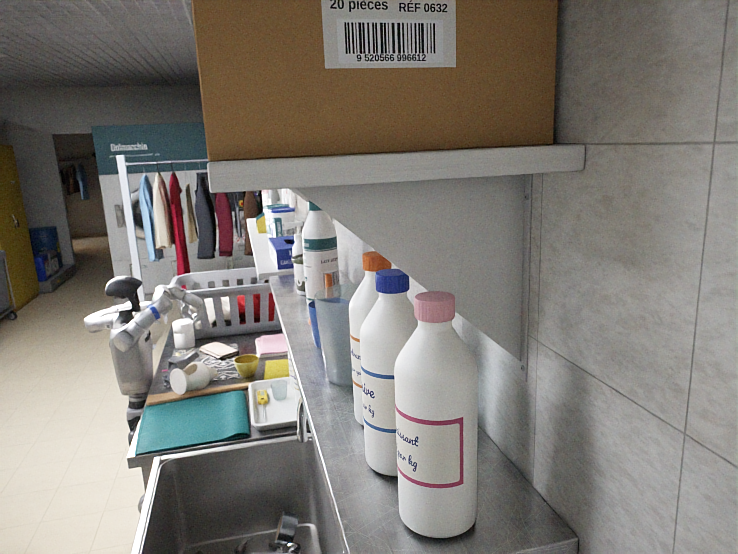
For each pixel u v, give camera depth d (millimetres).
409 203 547
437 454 517
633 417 445
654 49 387
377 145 458
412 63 451
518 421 643
